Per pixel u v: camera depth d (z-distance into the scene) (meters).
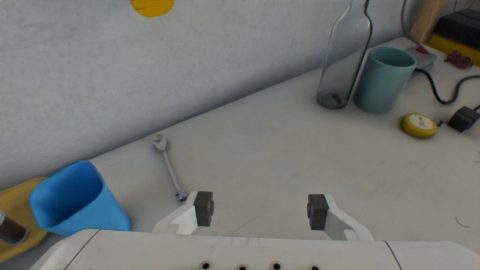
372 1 0.514
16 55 0.250
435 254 0.094
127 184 0.331
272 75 0.496
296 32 0.455
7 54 0.245
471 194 0.295
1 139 0.294
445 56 0.558
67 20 0.257
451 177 0.315
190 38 0.351
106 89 0.332
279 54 0.468
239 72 0.443
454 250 0.095
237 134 0.392
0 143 0.296
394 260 0.093
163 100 0.394
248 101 0.454
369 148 0.359
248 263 0.095
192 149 0.373
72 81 0.300
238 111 0.434
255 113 0.428
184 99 0.416
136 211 0.301
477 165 0.327
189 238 0.109
